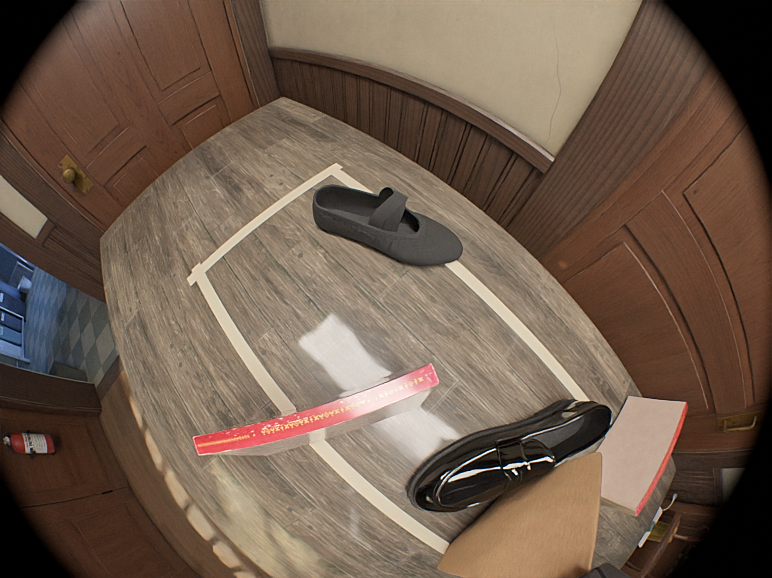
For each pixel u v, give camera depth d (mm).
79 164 301
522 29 161
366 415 186
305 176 432
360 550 216
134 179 520
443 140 439
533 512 152
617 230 307
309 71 517
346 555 212
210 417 280
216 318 333
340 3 278
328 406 170
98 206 446
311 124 502
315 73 511
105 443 740
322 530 228
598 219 330
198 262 367
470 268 368
